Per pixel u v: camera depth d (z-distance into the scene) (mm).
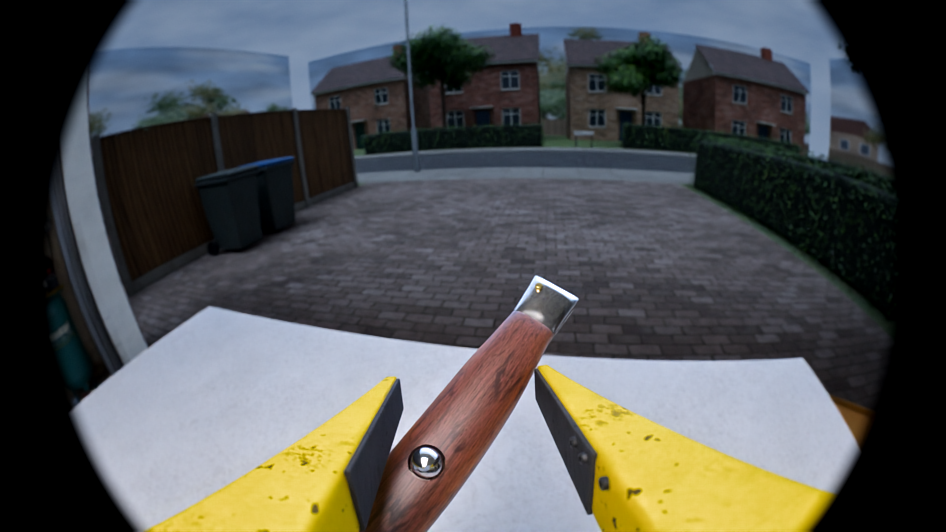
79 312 1365
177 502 256
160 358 519
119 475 253
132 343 1448
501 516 294
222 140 4030
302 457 58
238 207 3643
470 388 104
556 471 340
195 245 3748
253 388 471
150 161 2922
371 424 77
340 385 489
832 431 274
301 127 5751
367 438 70
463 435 94
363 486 61
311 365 533
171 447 332
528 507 301
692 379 445
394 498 79
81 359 1170
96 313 1239
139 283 2878
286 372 513
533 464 352
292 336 614
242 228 3758
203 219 3858
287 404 445
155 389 435
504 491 322
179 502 257
